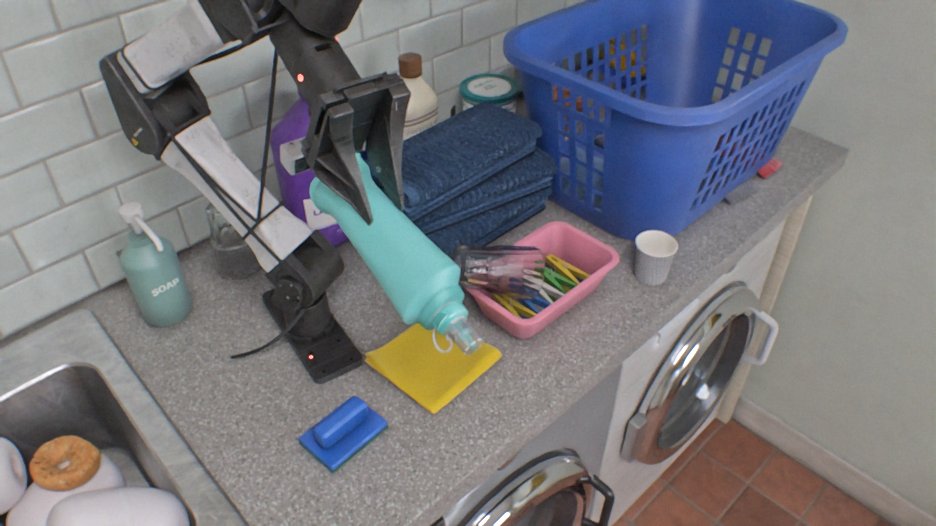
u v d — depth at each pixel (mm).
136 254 906
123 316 992
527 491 1055
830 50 1095
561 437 1142
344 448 803
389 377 894
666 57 1408
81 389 943
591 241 1027
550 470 1099
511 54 1040
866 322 1518
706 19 1361
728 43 1349
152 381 897
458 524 1038
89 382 938
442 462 805
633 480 1616
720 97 1544
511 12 1382
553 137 1099
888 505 1669
